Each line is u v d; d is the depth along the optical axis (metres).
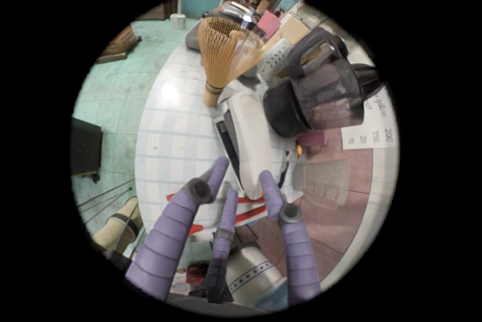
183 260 0.608
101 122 0.325
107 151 0.383
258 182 0.098
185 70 0.110
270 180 0.068
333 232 0.135
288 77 0.125
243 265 0.222
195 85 0.120
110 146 0.403
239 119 0.074
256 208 0.158
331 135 0.211
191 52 0.111
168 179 0.103
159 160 0.098
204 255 0.744
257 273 0.173
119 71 0.334
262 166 0.091
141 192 0.082
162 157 0.101
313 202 0.245
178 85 0.107
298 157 0.234
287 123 0.151
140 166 0.085
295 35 0.090
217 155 0.136
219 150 0.138
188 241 0.691
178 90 0.108
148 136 0.091
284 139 0.215
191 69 0.115
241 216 0.135
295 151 0.242
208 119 0.131
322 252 0.130
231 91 0.150
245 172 0.107
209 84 0.083
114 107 0.395
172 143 0.107
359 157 0.121
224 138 0.133
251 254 0.279
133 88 0.481
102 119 0.328
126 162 0.494
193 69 0.116
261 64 0.162
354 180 0.127
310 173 0.282
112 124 0.404
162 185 0.098
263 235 0.443
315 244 0.170
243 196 0.155
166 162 0.103
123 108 0.455
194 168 0.120
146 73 0.524
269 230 0.412
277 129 0.181
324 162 0.233
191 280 0.447
